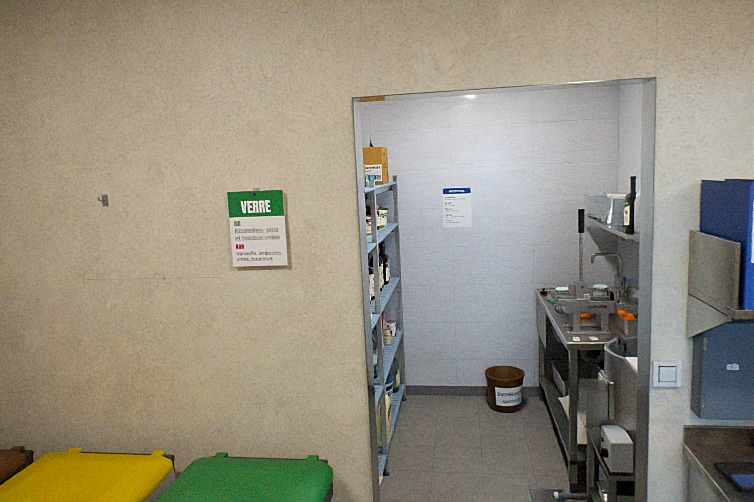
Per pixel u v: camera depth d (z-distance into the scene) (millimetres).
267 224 1843
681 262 1693
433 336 4418
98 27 1850
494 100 4092
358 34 1733
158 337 1985
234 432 1996
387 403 3451
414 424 3991
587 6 1628
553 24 1648
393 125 4223
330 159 1803
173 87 1843
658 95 1635
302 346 1911
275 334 1919
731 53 1591
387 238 4357
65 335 2038
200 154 1863
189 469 1779
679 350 1732
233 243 1869
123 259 1960
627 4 1612
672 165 1657
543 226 4173
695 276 1640
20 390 2101
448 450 3606
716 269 1502
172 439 2037
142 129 1880
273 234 1845
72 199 1955
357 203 1811
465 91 1723
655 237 1694
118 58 1856
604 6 1621
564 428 3408
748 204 1376
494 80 1695
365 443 1930
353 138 1782
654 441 1784
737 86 1602
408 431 3890
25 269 2022
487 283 4295
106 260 1970
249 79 1803
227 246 1897
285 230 1859
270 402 1959
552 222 4159
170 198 1902
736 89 1603
